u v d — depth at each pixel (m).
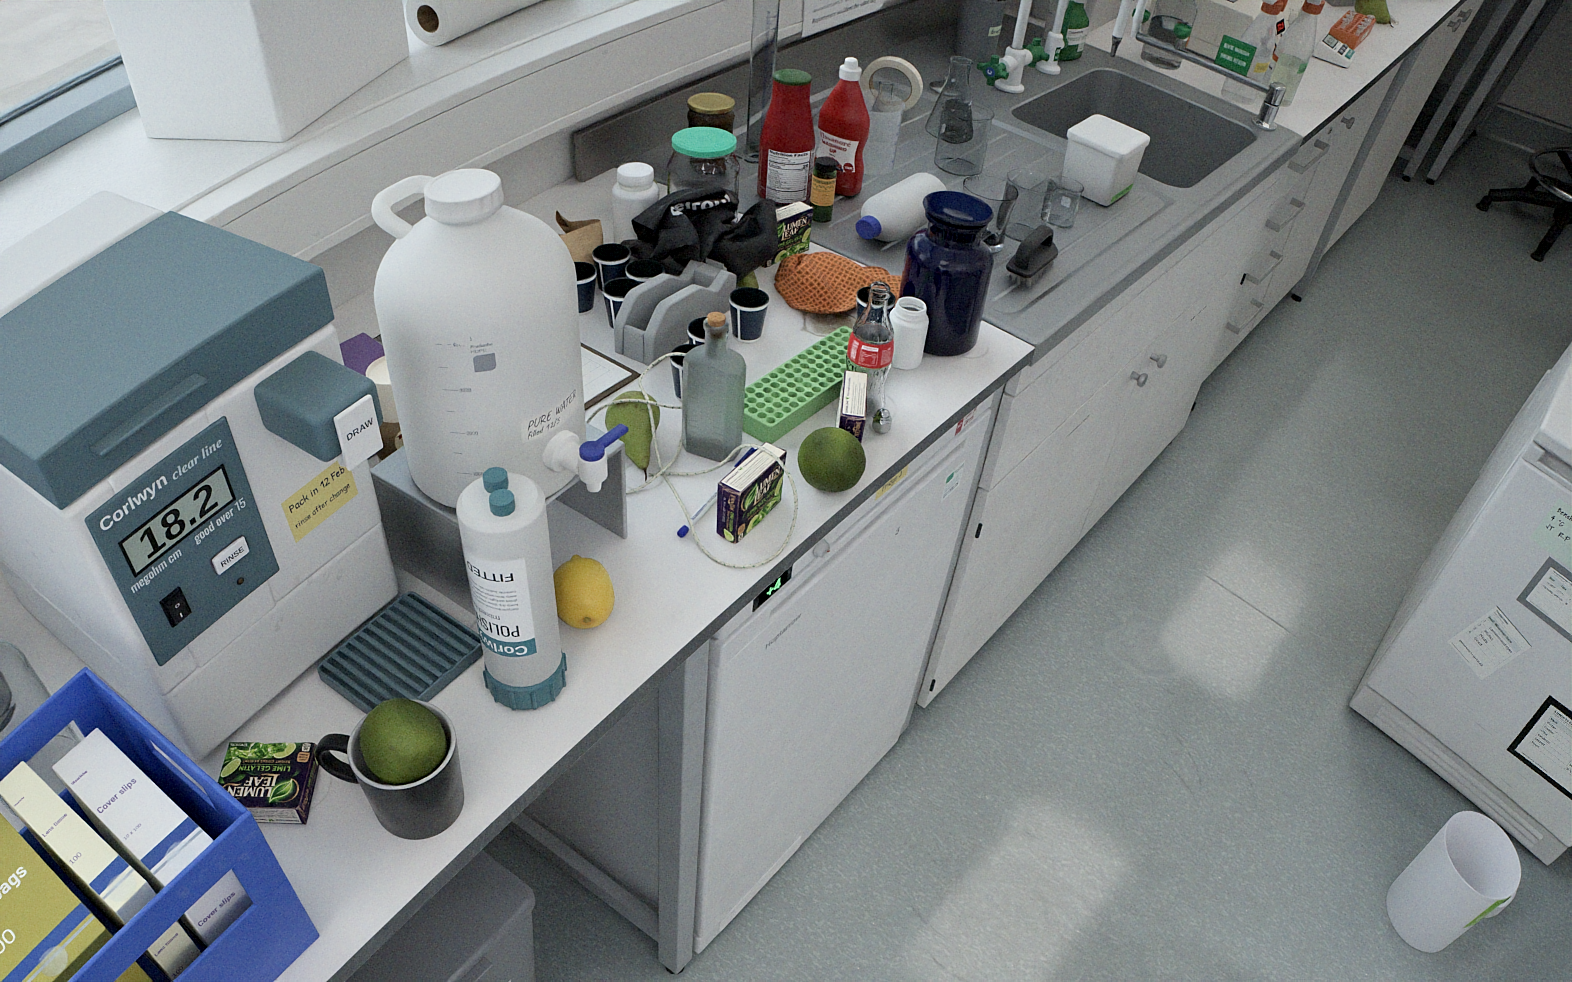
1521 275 3.062
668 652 1.109
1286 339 2.771
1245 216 1.753
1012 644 2.249
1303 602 2.322
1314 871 2.035
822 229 1.447
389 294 0.827
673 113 1.518
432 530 1.055
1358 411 2.644
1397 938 1.975
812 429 1.247
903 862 2.043
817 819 2.007
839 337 1.283
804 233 1.380
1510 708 1.845
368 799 0.987
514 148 1.320
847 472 1.150
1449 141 3.168
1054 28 1.662
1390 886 2.015
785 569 1.182
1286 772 2.127
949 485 1.464
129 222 0.836
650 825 1.699
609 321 1.318
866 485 1.208
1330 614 2.310
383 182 1.212
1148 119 1.809
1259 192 1.728
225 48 1.020
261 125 1.112
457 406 0.899
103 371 0.736
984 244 1.194
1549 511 1.516
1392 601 2.337
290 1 1.002
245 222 1.108
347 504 0.983
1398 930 1.973
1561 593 1.598
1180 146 1.810
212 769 1.062
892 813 2.085
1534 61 3.276
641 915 1.881
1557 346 2.883
